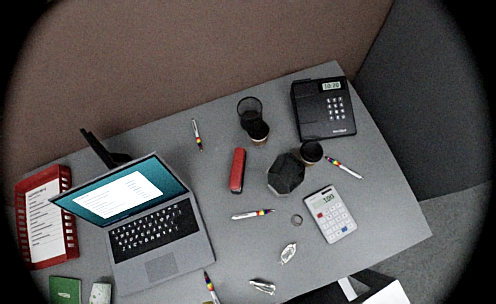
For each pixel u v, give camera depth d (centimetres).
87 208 57.8
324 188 67.6
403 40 66.4
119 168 51.7
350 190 66.6
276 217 66.1
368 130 72.5
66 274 65.3
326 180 68.3
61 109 60.8
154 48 54.9
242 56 68.0
